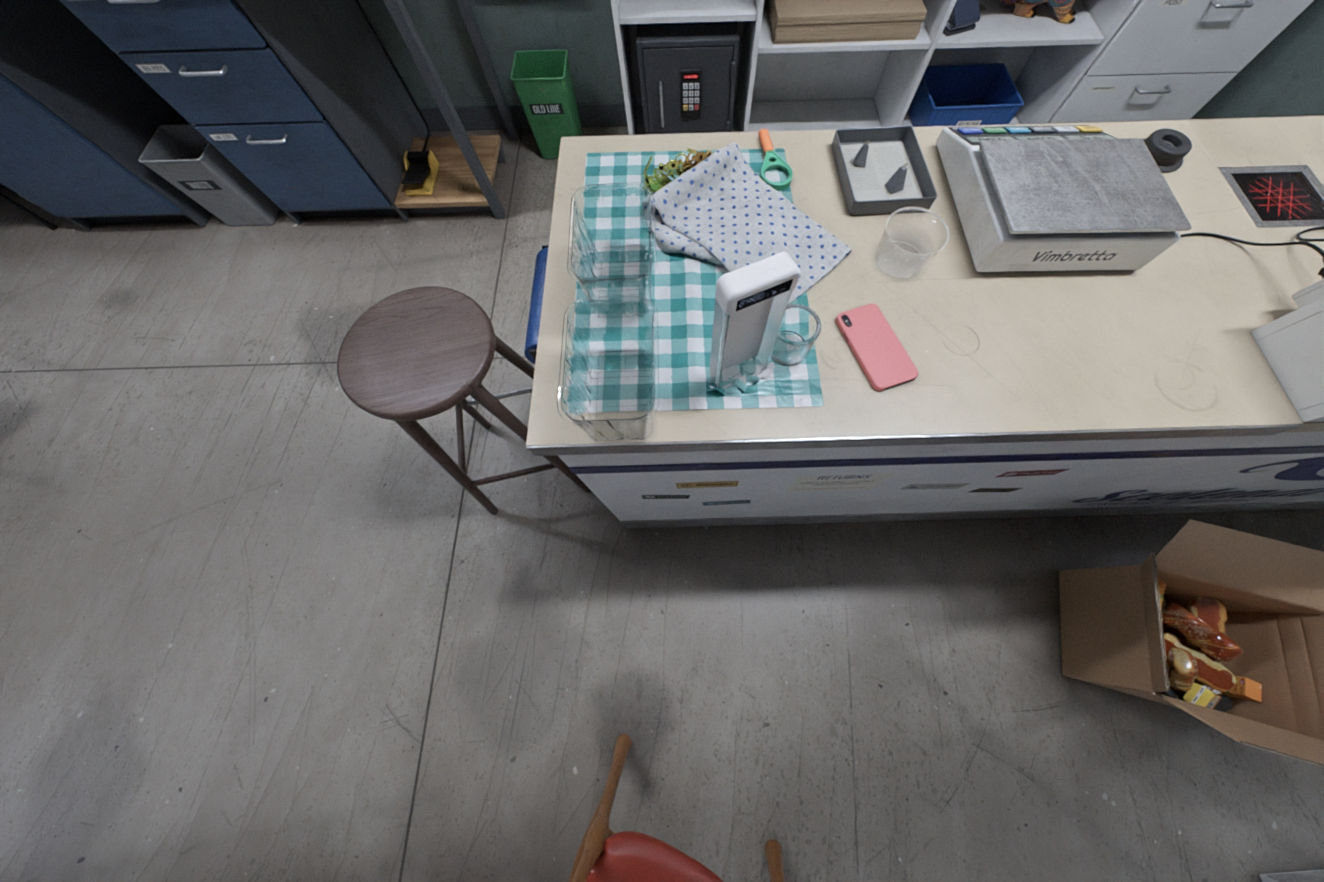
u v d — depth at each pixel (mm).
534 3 1744
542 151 2083
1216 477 1000
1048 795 1201
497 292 1837
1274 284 690
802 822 1185
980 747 1242
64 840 1186
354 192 1816
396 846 1175
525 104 1876
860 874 1144
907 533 1460
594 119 2168
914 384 633
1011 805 1194
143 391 1683
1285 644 1166
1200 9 1513
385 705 1294
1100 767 1222
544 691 1303
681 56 1629
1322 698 1077
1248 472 959
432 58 1911
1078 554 1430
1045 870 1143
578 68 1962
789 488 986
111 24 1275
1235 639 1275
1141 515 1474
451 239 1945
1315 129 817
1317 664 1099
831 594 1393
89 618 1389
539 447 604
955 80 1999
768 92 2060
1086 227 619
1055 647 1332
